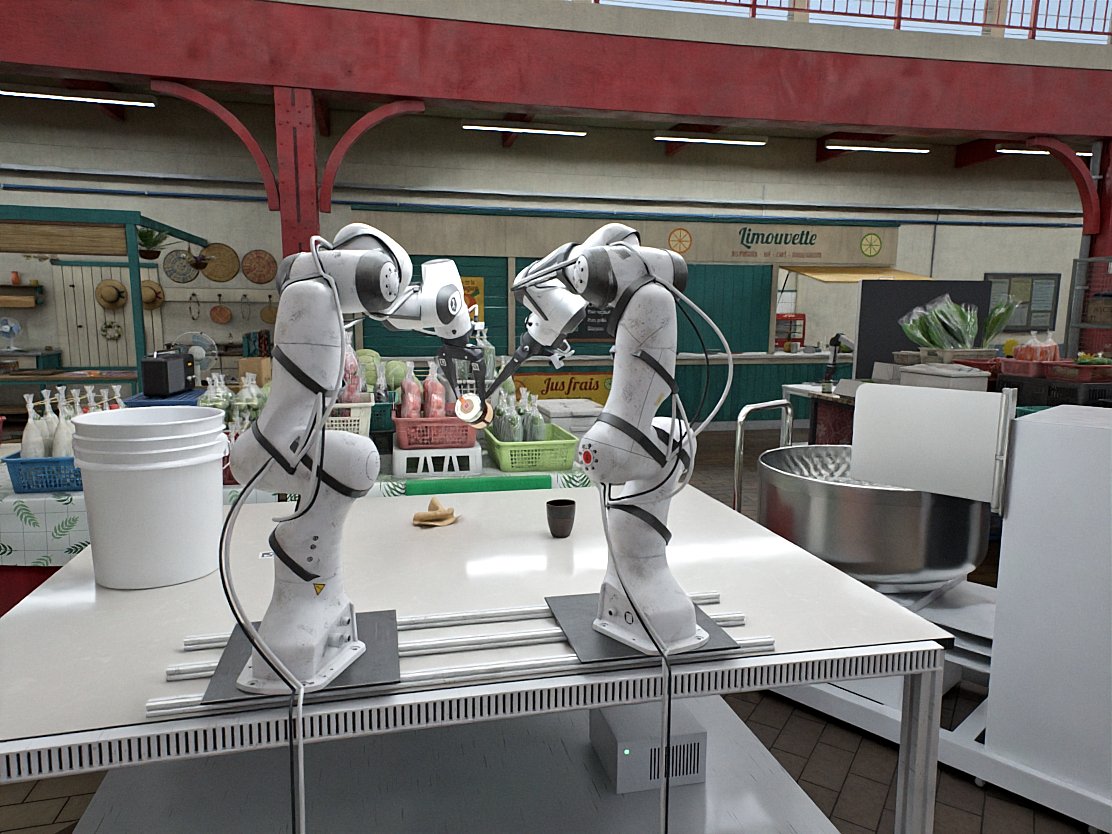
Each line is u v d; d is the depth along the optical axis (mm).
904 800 1550
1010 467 2267
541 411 4319
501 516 2266
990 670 2363
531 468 2782
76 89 7931
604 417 1354
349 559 1877
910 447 2455
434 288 1698
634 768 1973
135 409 1858
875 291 5971
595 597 1572
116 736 1123
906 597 2639
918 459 2440
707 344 9055
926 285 6083
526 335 1900
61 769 1114
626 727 2020
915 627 1510
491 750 2158
